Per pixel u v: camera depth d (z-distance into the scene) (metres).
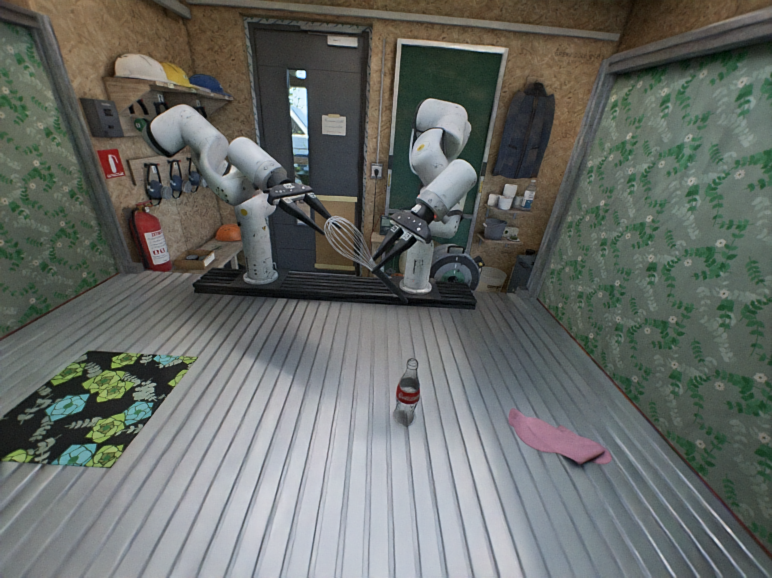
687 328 0.654
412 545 0.480
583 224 1.007
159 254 1.935
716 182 0.613
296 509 0.524
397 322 1.060
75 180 1.012
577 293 1.017
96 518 0.488
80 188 1.032
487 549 0.481
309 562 0.452
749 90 0.562
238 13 2.251
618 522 0.528
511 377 0.836
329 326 0.992
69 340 0.845
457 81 2.441
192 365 0.795
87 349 0.819
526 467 0.618
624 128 0.857
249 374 0.797
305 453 0.603
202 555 0.450
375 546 0.475
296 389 0.748
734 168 0.582
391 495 0.556
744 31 0.542
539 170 2.789
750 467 0.529
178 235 2.361
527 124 2.502
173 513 0.500
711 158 0.624
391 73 2.434
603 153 0.934
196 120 0.779
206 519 0.491
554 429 0.686
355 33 2.375
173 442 0.604
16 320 0.863
